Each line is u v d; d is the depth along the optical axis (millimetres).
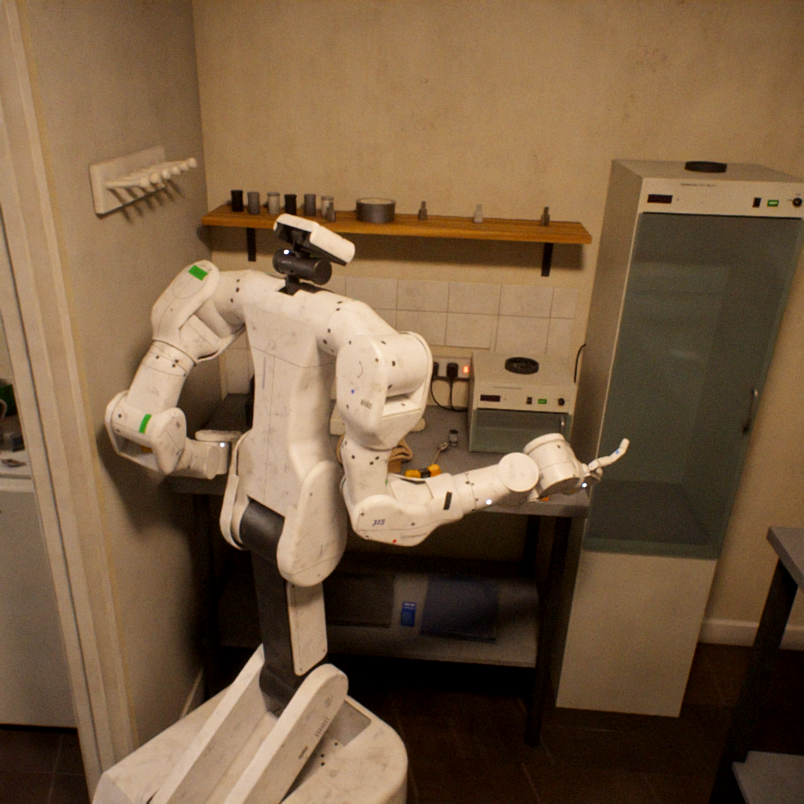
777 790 1897
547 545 2569
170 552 2004
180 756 1727
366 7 1923
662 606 2201
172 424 1421
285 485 1405
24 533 1919
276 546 1434
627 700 2357
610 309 1944
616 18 1902
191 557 2188
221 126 2063
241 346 2323
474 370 2085
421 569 2509
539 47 1938
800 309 2181
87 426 1504
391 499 1304
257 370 1395
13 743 2200
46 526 1541
